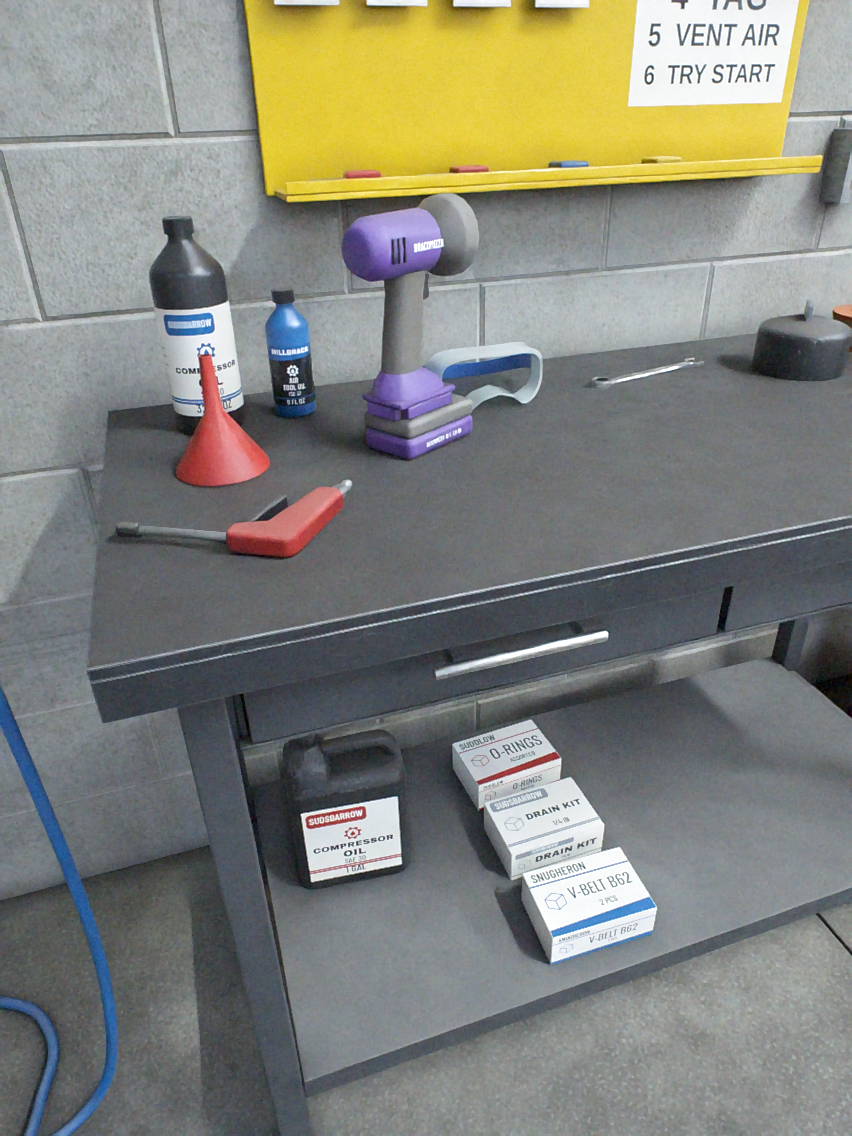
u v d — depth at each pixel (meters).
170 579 0.666
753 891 1.187
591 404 1.030
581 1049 1.184
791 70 1.150
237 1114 1.118
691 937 1.124
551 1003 1.084
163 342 0.916
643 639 0.797
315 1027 1.025
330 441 0.936
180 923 1.385
